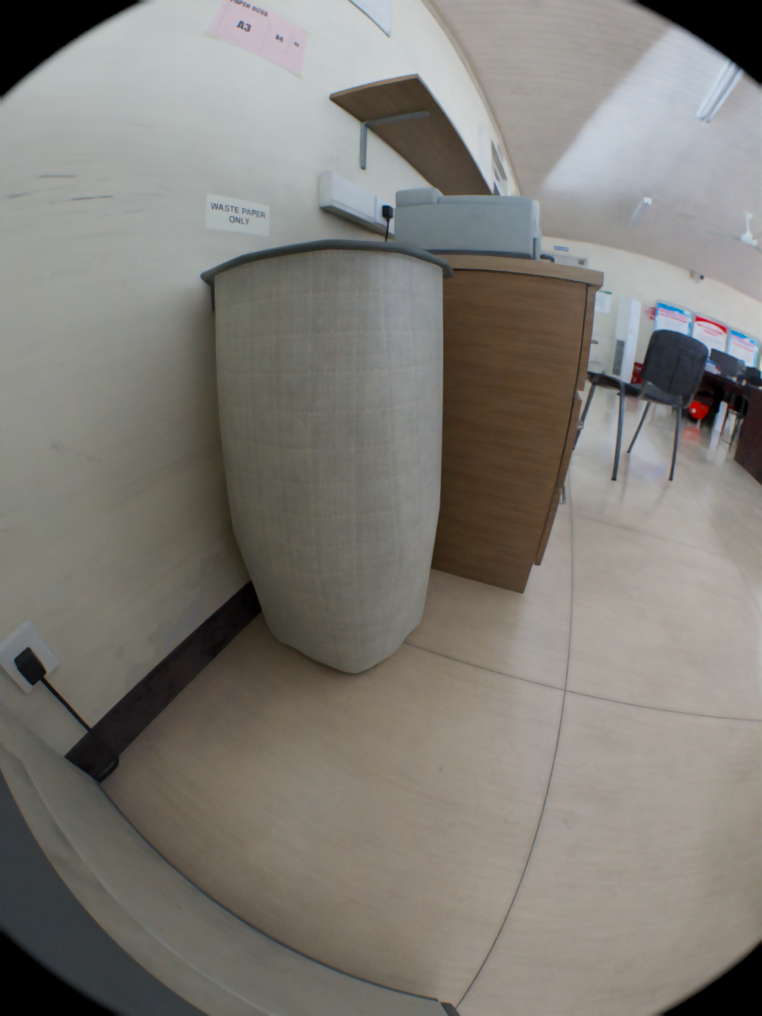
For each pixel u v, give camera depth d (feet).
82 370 1.038
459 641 2.454
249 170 1.308
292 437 1.312
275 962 0.405
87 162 0.514
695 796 1.081
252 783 1.478
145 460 1.497
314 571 1.590
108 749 1.268
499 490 2.541
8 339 0.652
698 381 4.077
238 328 1.213
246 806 1.349
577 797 1.353
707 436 9.248
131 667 1.563
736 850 0.567
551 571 3.128
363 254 1.005
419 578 1.957
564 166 7.209
